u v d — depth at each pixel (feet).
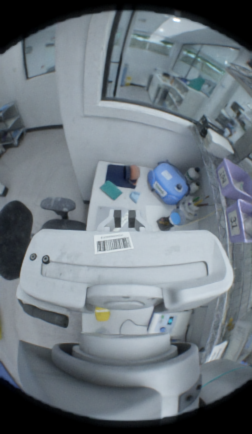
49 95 3.609
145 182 2.461
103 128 1.760
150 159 2.469
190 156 2.211
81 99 1.196
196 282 0.251
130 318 1.673
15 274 1.495
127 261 0.315
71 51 0.425
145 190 2.405
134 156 2.419
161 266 0.310
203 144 1.136
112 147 2.196
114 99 1.345
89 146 2.154
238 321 0.643
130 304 0.238
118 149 2.246
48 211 4.555
